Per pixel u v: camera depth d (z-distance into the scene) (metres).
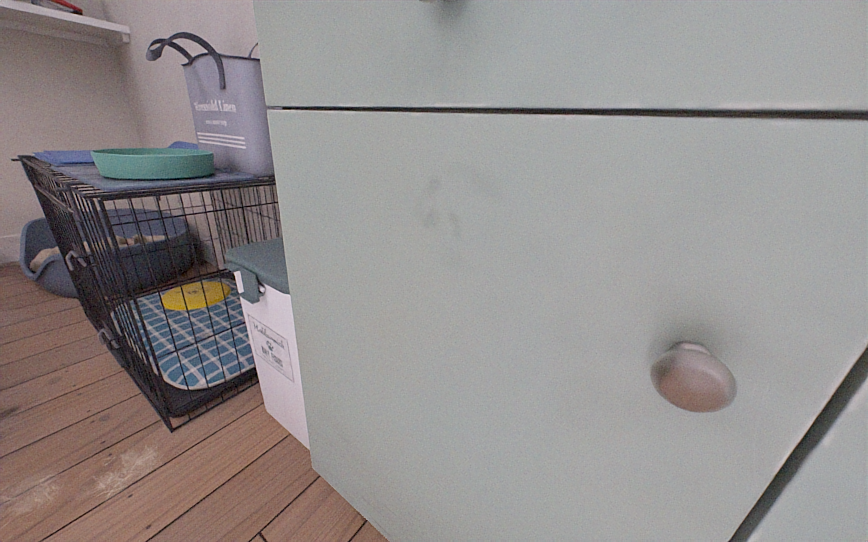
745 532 0.195
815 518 0.169
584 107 0.177
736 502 0.188
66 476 0.627
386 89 0.248
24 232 1.396
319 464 0.542
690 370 0.155
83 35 1.480
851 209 0.132
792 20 0.127
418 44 0.222
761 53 0.134
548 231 0.207
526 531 0.298
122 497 0.598
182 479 0.634
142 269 1.288
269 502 0.604
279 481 0.641
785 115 0.148
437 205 0.252
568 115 0.183
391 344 0.335
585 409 0.228
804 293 0.147
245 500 0.605
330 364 0.422
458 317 0.272
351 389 0.409
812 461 0.163
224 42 1.023
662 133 0.160
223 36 1.017
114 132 1.660
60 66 1.463
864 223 0.131
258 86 0.711
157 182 0.634
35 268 1.321
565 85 0.179
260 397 0.835
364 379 0.385
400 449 0.383
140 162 0.626
